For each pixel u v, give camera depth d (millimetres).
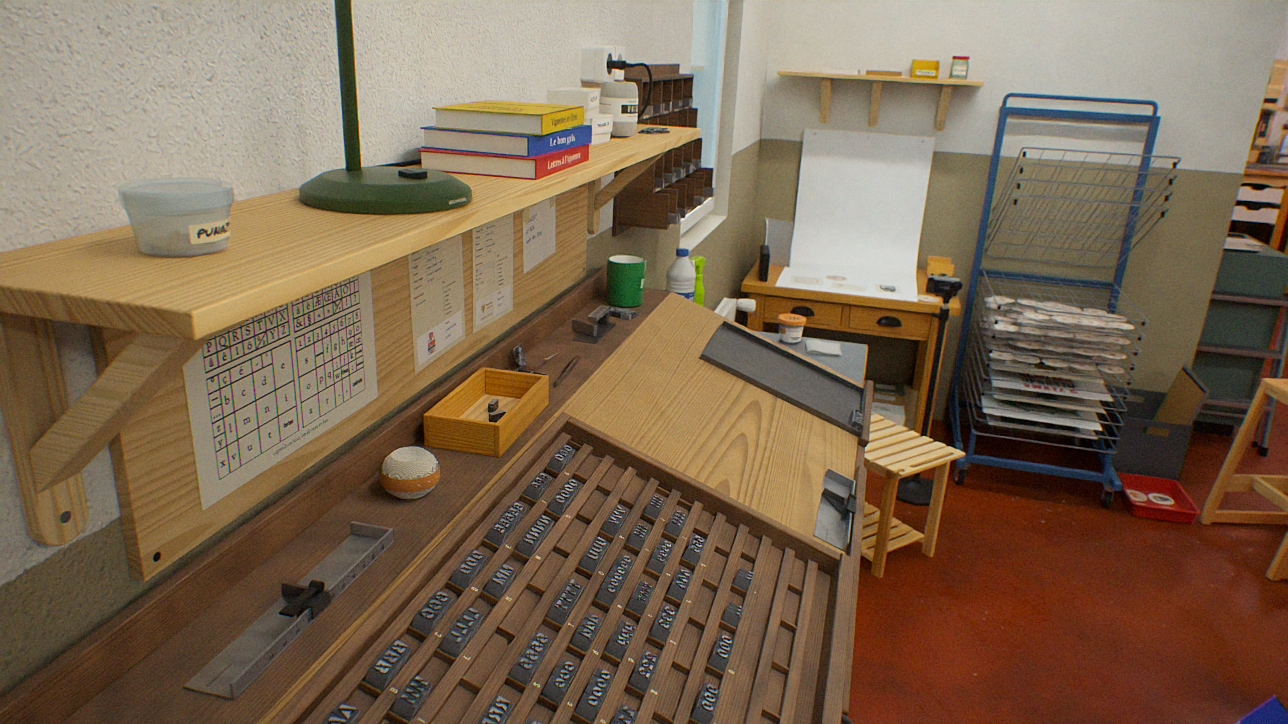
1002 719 2393
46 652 681
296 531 927
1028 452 4046
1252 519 3483
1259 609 2943
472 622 816
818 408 1669
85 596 710
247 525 861
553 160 1068
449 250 1208
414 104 1100
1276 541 3379
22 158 609
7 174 600
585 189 1734
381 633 782
